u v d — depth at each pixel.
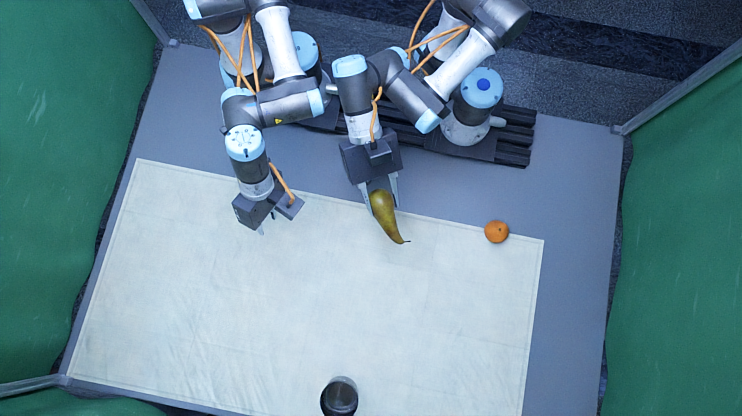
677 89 1.055
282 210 0.909
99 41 1.077
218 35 0.906
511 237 1.226
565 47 2.312
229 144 0.792
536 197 1.249
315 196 1.242
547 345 1.175
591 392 1.154
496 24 0.830
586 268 1.213
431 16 2.338
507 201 1.246
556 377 1.160
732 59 0.909
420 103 0.891
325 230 1.225
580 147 1.278
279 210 0.916
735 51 0.886
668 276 0.994
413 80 0.891
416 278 1.203
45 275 1.047
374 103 0.871
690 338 0.886
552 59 2.298
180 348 1.163
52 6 0.928
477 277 1.205
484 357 1.166
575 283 1.206
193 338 1.168
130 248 1.210
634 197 1.191
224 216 1.229
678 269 0.968
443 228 1.229
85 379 1.147
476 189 1.252
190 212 1.230
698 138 0.988
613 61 2.299
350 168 0.942
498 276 1.206
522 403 1.146
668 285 0.985
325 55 2.291
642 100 2.260
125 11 1.165
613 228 1.235
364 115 0.892
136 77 1.246
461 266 1.210
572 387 1.156
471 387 1.152
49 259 1.047
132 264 1.202
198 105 1.291
